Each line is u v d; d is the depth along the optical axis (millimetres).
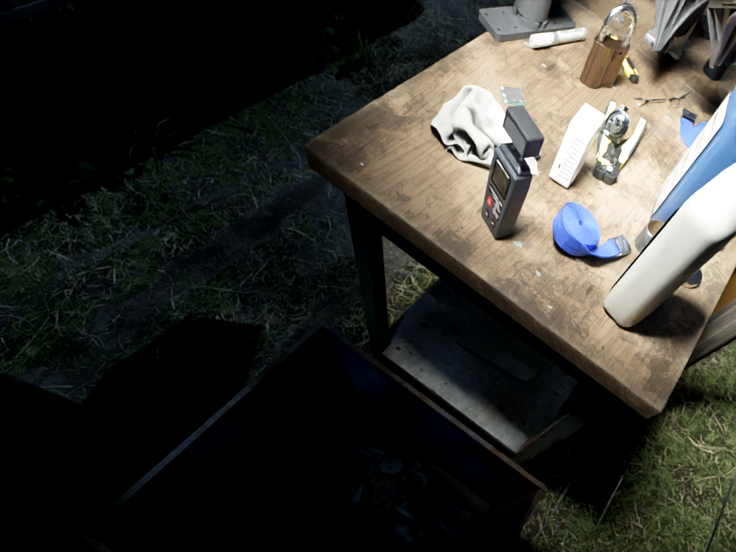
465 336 1091
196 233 1305
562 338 499
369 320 898
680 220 379
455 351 1086
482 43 651
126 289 1192
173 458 564
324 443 1010
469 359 1089
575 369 649
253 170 1437
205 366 1178
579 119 512
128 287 1191
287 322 1285
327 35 1756
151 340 1163
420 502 1001
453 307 1130
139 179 1316
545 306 507
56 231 1195
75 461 756
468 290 649
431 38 1924
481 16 661
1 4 869
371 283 748
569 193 587
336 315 1335
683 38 765
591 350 503
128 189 1295
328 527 934
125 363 1126
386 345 1026
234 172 1415
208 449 624
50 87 1056
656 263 424
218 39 1369
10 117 1127
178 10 1341
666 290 443
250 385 622
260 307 1278
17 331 1085
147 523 610
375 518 952
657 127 699
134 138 1359
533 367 1114
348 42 1603
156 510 608
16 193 1202
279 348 1251
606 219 589
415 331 1075
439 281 1147
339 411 1033
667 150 684
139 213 1278
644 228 563
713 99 778
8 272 1126
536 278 518
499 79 632
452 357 1078
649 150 671
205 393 1154
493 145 553
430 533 989
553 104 646
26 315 1103
